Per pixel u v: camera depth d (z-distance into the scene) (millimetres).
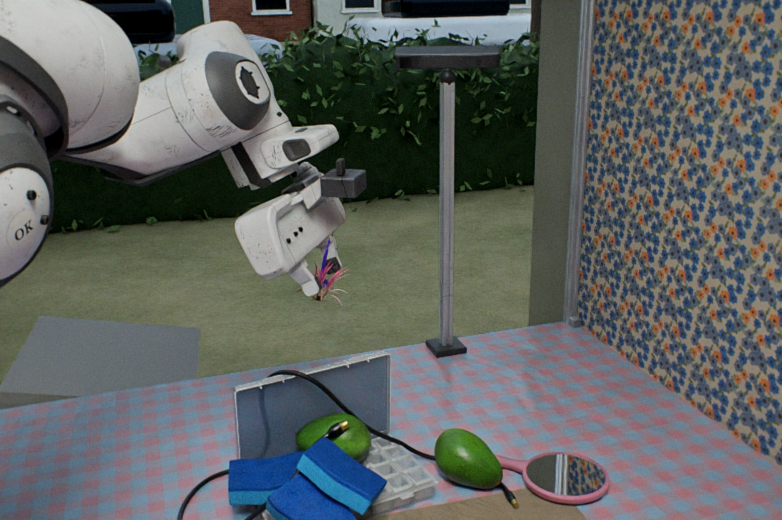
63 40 520
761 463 1093
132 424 1223
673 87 1202
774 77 1011
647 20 1242
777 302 1051
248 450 1046
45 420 1239
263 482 974
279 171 900
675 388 1284
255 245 856
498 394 1294
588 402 1264
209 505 1024
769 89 1022
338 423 1017
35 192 445
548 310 1959
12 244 440
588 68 1405
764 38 1020
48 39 508
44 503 1035
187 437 1184
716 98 1116
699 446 1136
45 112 525
